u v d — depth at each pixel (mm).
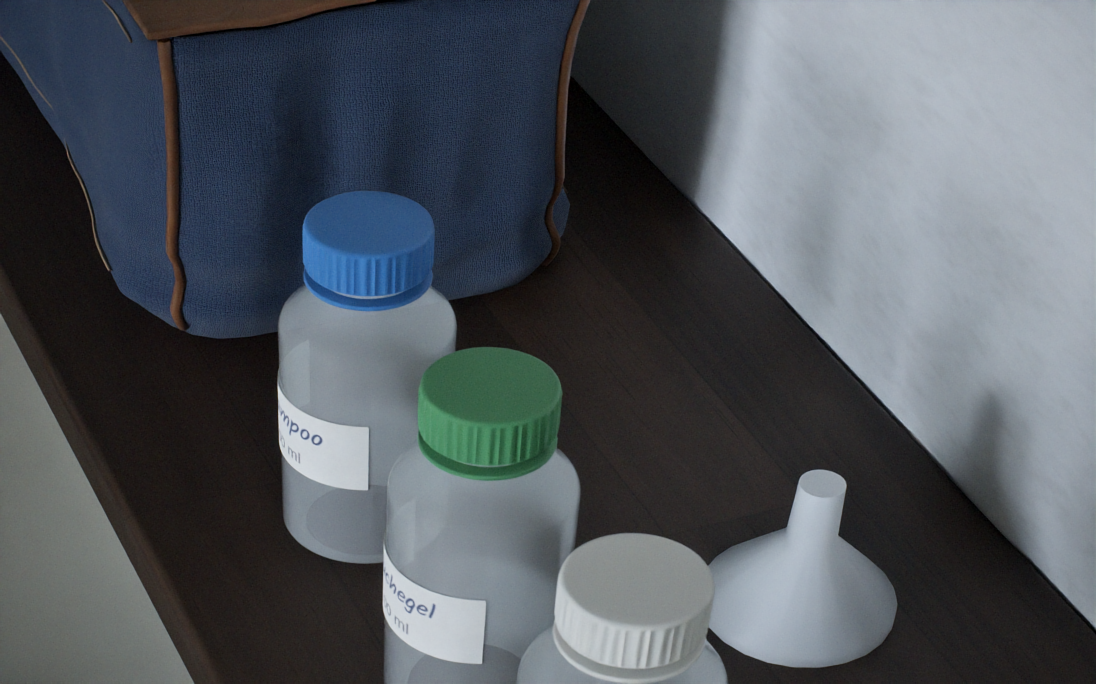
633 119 778
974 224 607
